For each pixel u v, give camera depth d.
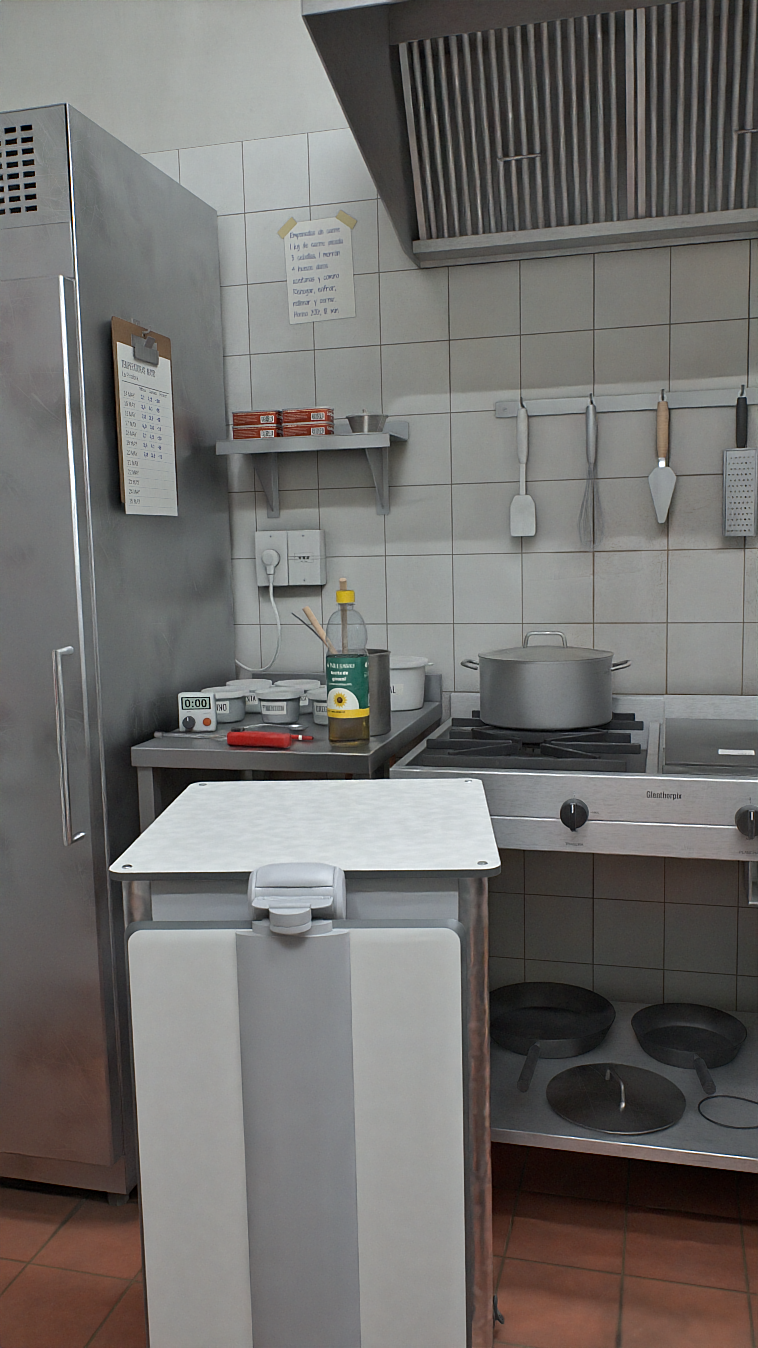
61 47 2.426
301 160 2.320
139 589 2.012
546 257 2.217
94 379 1.847
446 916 1.192
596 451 2.240
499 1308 1.745
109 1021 1.918
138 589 2.008
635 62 2.121
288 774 2.507
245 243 2.375
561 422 2.250
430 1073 1.110
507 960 2.428
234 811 1.449
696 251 2.143
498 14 1.952
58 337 1.758
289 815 1.420
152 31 2.368
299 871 1.123
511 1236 1.925
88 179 1.822
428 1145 1.120
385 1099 1.116
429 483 2.337
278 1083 1.101
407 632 2.392
